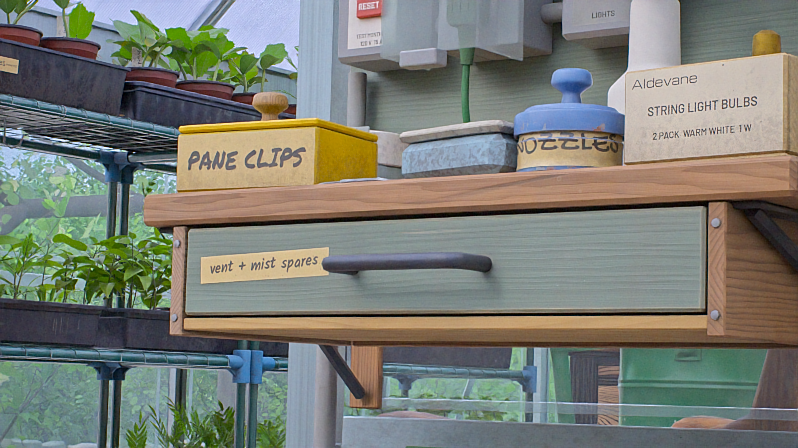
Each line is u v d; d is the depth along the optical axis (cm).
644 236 101.4
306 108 149.2
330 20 148.5
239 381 278.6
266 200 117.7
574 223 104.2
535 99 133.6
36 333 246.7
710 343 119.5
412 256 106.4
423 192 110.3
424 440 134.3
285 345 292.9
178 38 288.4
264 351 288.7
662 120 103.7
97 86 259.3
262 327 117.7
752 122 99.6
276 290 117.0
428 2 136.9
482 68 136.7
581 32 126.6
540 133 106.6
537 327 105.3
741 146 100.0
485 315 110.7
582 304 103.4
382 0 136.1
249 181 122.1
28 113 259.7
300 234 116.2
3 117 257.6
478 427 131.6
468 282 108.2
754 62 99.9
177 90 271.9
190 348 274.4
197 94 275.5
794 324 105.6
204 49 286.0
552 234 105.0
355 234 113.6
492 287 107.1
